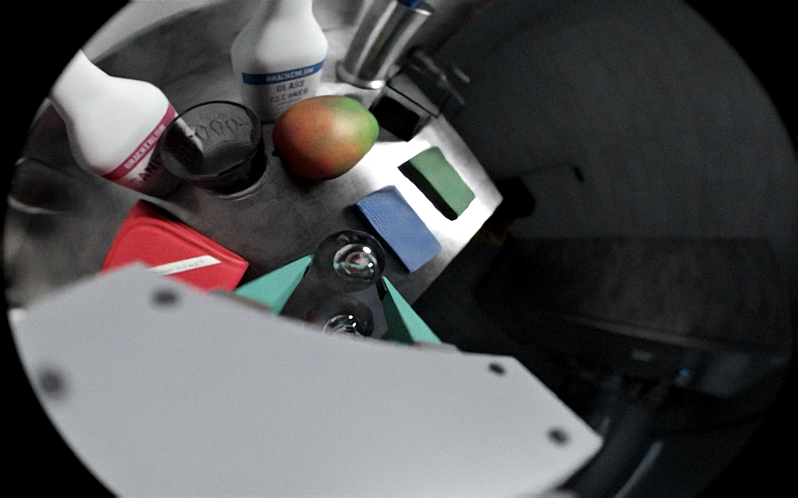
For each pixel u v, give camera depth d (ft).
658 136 1.525
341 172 0.612
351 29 0.679
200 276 0.451
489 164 4.259
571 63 1.580
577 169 2.649
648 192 2.254
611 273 2.939
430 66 1.419
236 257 0.549
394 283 0.904
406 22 0.401
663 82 0.889
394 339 0.313
